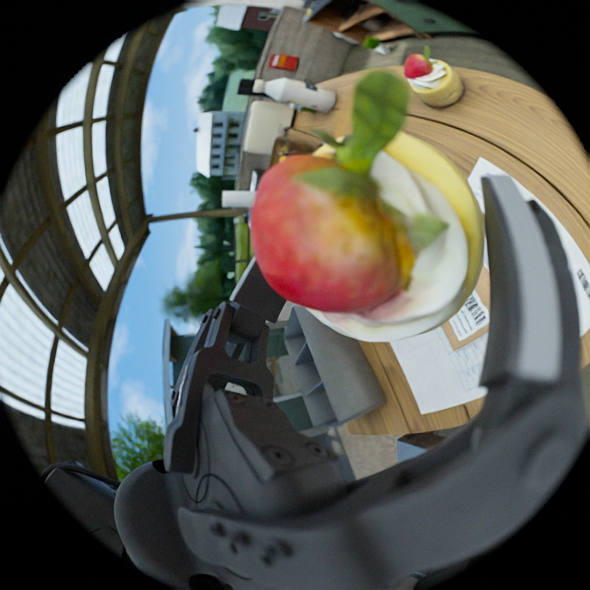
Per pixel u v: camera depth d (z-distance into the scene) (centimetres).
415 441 23.1
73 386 49.0
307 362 45.9
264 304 7.6
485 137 7.1
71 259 58.8
